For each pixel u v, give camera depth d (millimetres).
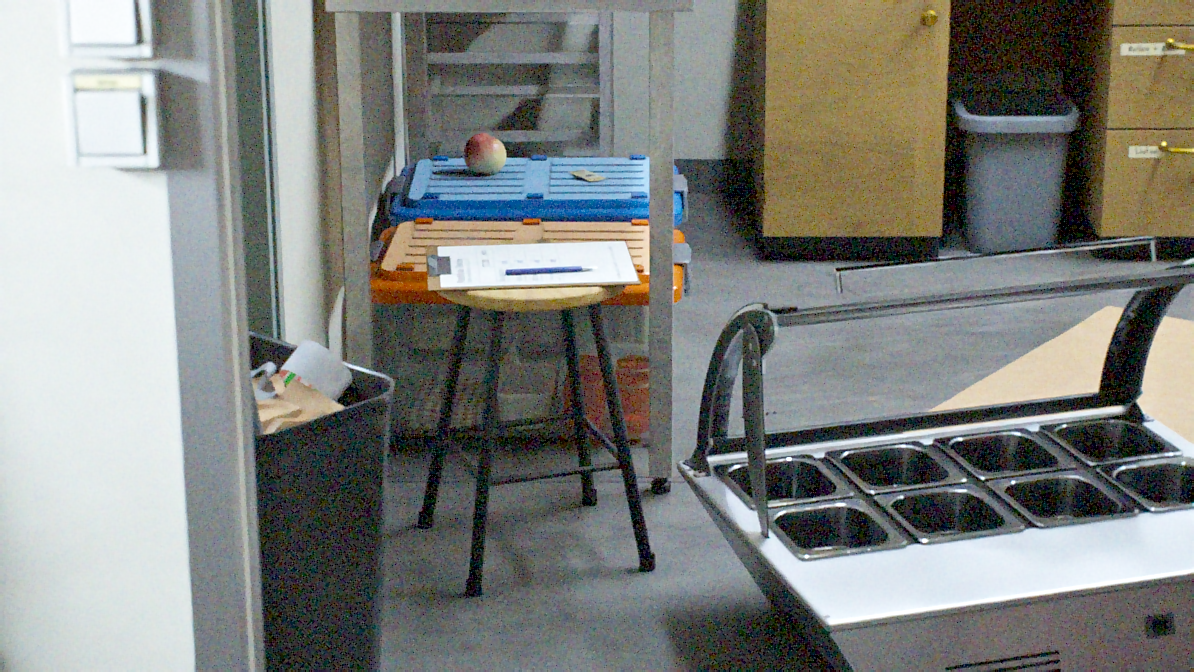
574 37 5928
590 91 5877
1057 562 3428
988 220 5507
